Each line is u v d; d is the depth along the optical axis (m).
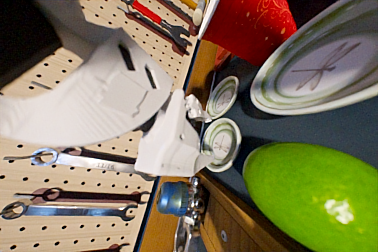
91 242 0.164
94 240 0.166
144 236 0.195
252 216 0.081
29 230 0.140
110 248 0.172
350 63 0.062
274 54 0.102
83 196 0.164
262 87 0.112
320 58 0.076
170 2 0.257
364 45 0.059
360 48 0.060
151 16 0.203
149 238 0.198
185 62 0.260
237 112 0.156
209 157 0.105
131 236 0.185
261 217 0.083
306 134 0.076
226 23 0.094
